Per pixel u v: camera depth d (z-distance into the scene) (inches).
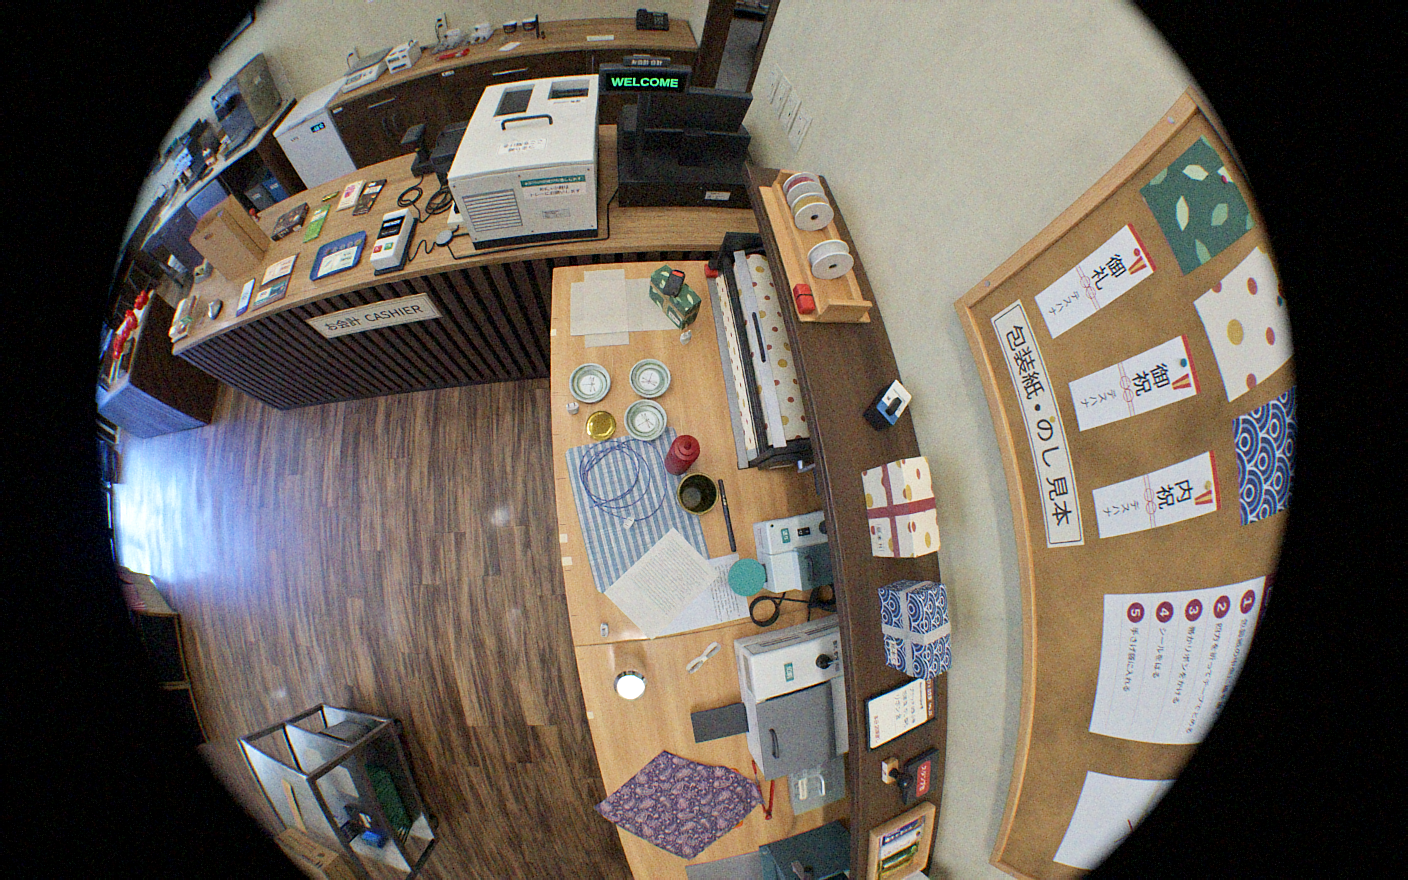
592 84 32.29
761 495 35.05
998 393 16.28
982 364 16.99
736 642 29.70
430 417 62.99
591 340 36.59
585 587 30.28
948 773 16.58
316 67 39.49
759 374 34.84
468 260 34.92
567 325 36.70
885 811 15.67
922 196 19.72
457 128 34.71
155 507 32.94
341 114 47.16
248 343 32.03
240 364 34.99
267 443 52.98
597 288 38.33
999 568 16.54
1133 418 8.89
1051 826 6.31
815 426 22.42
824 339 24.55
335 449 57.09
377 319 38.98
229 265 26.03
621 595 30.54
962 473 19.75
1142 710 5.27
